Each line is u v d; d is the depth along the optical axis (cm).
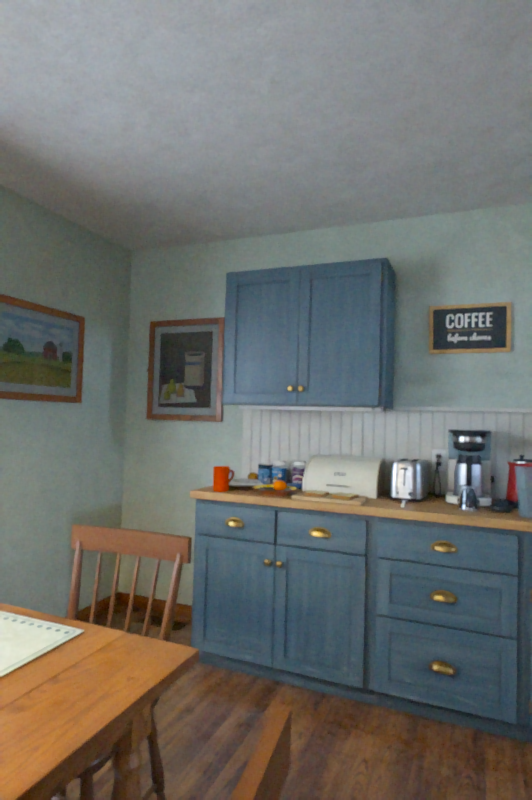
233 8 141.9
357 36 150.9
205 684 244.4
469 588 210.0
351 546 228.7
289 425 303.6
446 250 274.5
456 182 240.2
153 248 347.3
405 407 277.0
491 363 263.4
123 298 347.4
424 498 246.5
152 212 285.9
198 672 255.7
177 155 222.7
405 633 218.1
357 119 192.4
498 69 163.2
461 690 209.4
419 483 242.0
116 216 293.1
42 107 190.5
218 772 184.1
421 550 217.1
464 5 138.7
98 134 207.8
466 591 210.4
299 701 232.0
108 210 284.9
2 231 257.7
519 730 208.3
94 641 118.1
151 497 340.0
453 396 269.8
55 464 292.4
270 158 223.0
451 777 184.9
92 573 322.2
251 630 246.3
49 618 130.6
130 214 289.6
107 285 332.1
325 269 266.9
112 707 91.7
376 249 289.2
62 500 297.8
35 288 277.5
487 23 144.7
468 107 183.2
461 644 209.5
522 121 190.7
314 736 206.6
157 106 187.9
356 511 226.1
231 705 227.2
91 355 318.9
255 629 245.6
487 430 261.8
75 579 171.3
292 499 239.3
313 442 297.4
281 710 67.6
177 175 241.2
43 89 179.9
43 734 83.4
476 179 236.7
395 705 227.5
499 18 142.8
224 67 165.9
